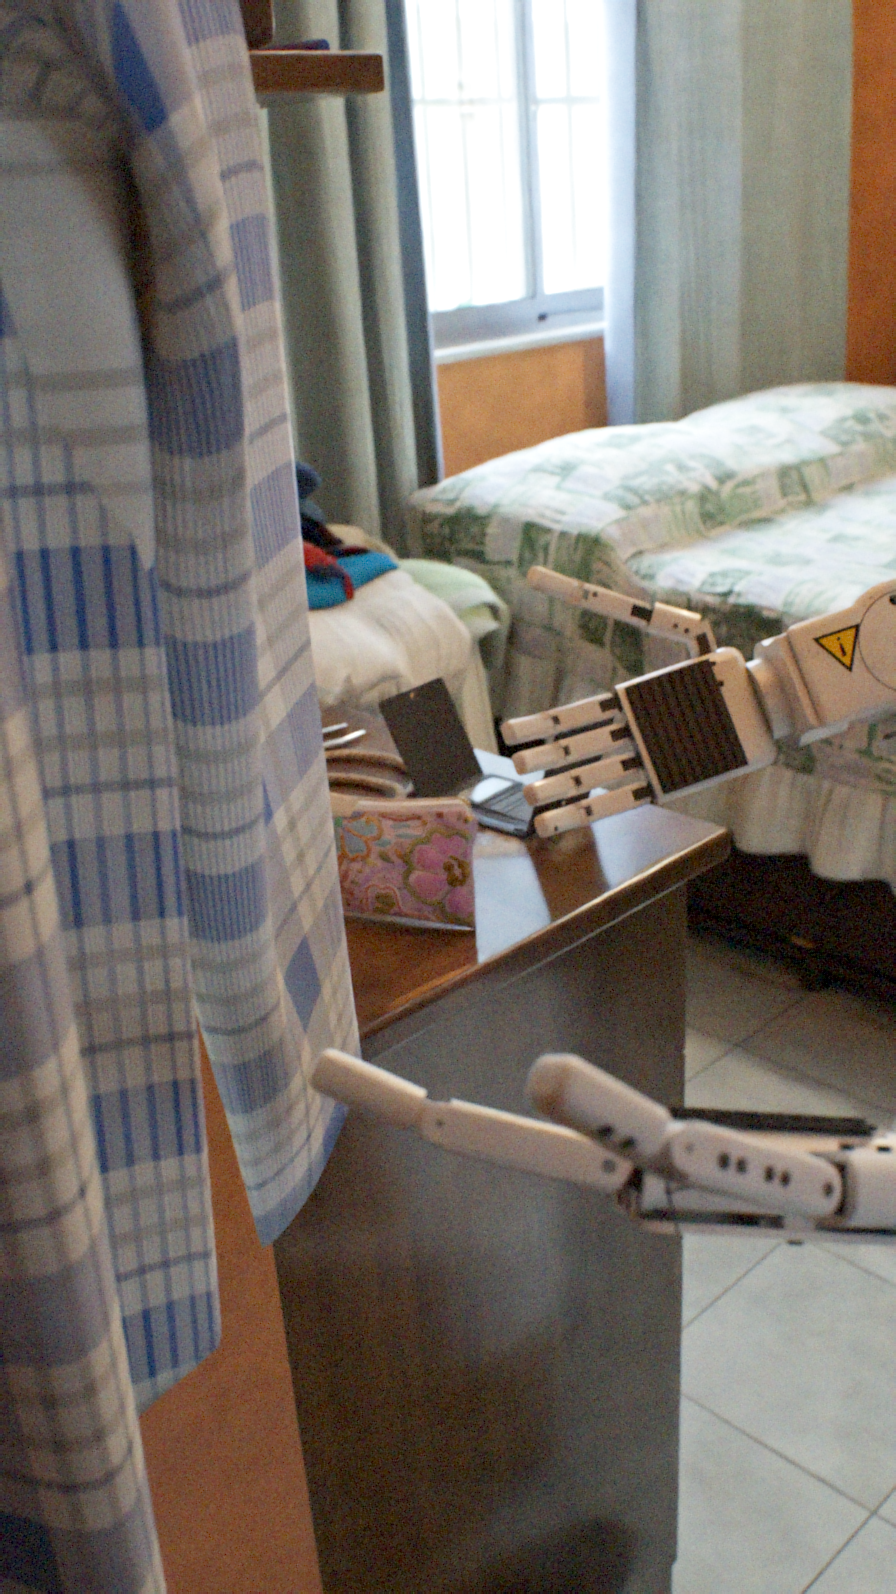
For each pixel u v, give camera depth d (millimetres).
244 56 462
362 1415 953
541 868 1021
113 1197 463
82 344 381
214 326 375
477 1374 1034
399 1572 1027
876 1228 393
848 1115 2161
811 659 878
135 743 419
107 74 338
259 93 681
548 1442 1125
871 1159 337
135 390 387
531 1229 1037
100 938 436
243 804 454
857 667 877
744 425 2999
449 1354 1004
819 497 2877
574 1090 290
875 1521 1500
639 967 1053
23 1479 392
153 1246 473
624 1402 1193
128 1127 457
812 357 3851
